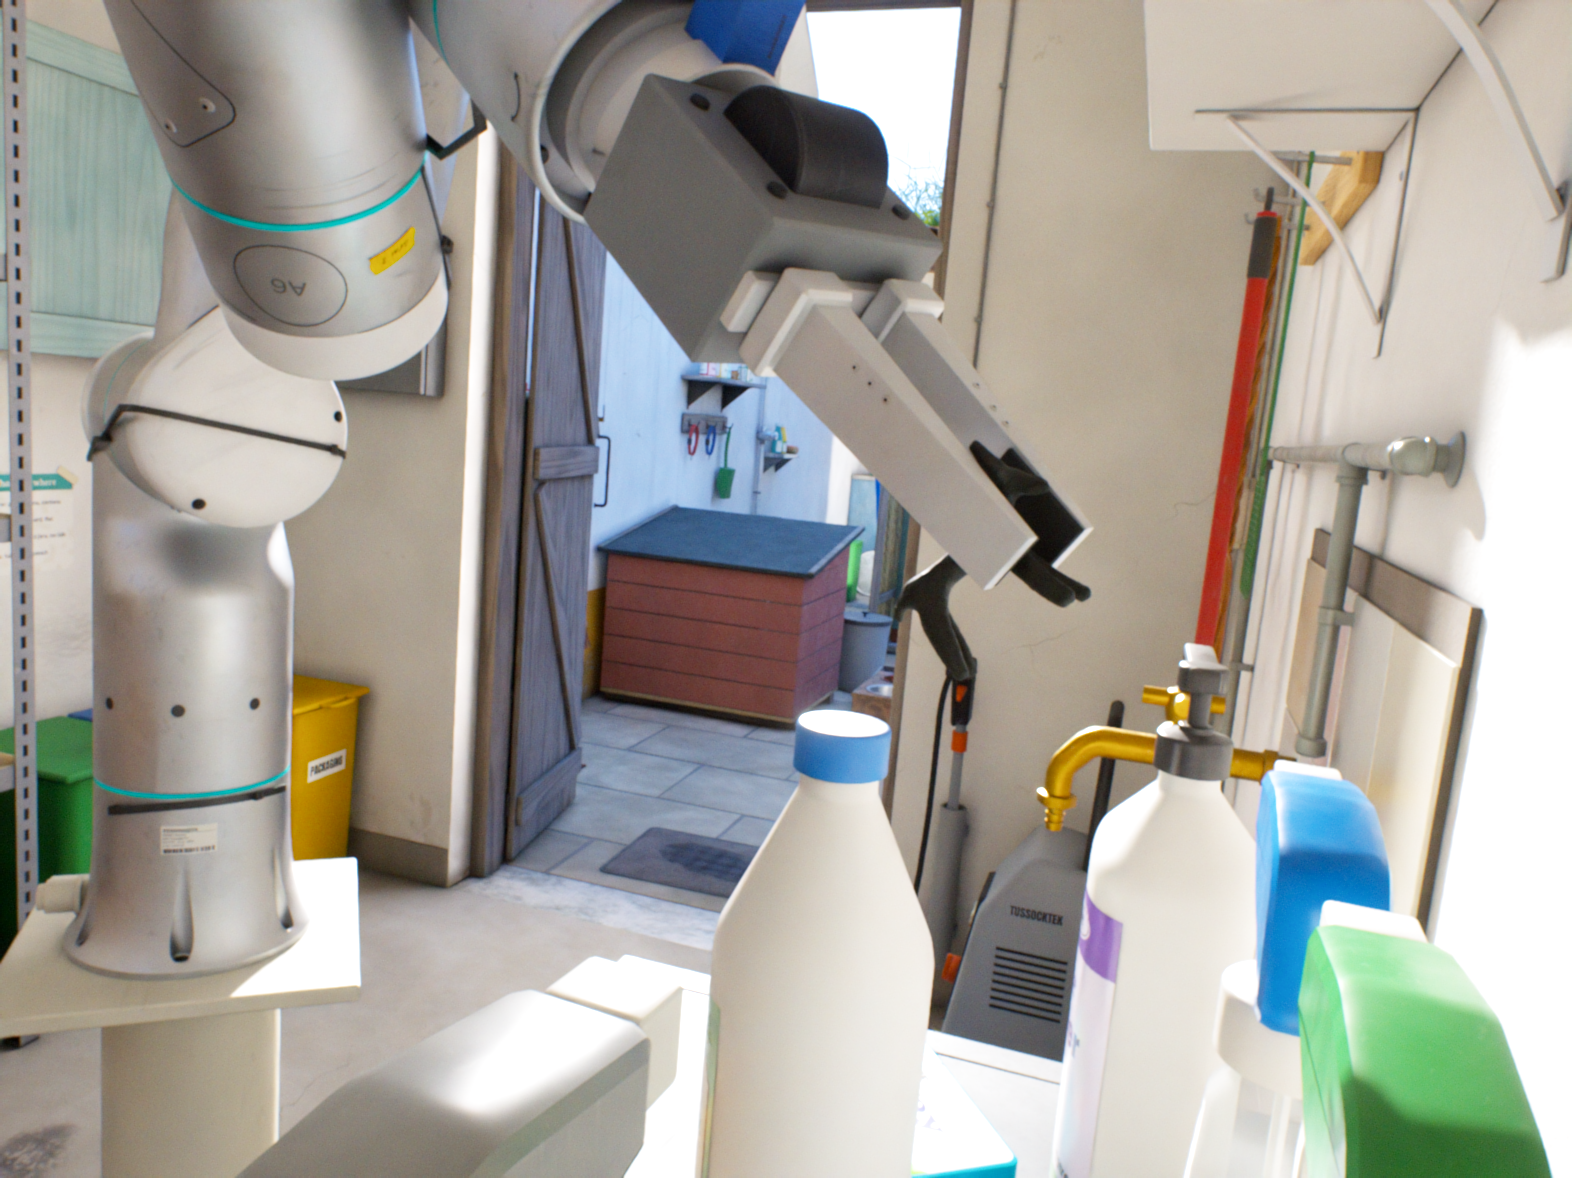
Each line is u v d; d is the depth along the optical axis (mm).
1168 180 2103
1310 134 966
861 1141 410
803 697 4554
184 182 425
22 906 1978
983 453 297
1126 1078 475
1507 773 475
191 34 365
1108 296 2159
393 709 2800
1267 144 1007
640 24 350
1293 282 1111
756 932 413
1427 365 728
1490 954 467
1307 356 1406
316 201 424
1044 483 298
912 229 349
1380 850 258
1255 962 282
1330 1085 171
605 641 4666
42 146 1988
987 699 2321
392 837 2841
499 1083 137
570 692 3275
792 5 346
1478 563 557
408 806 2819
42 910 827
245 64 375
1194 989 462
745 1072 413
